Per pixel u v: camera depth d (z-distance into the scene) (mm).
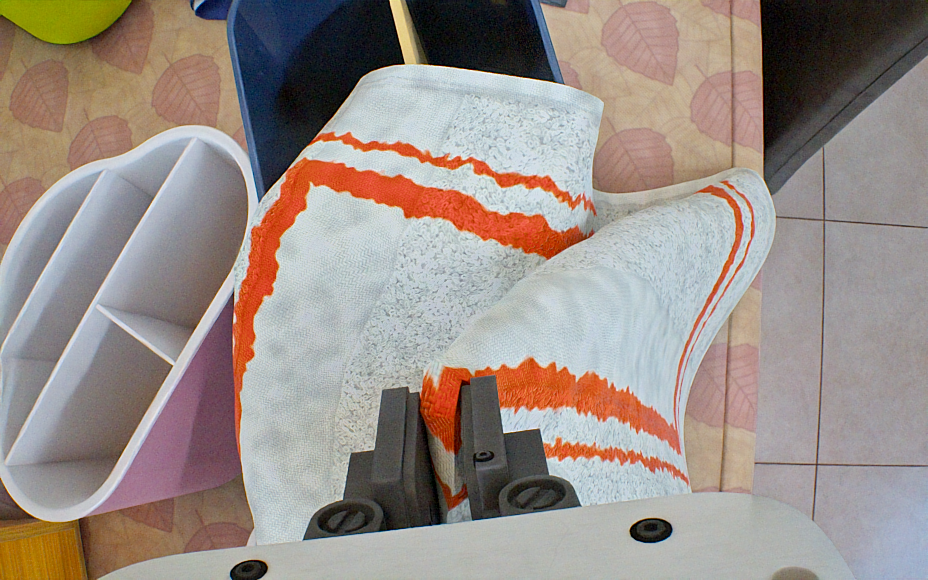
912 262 1198
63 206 381
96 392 377
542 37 315
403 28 332
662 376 352
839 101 583
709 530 114
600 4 492
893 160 1216
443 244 303
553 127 304
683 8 489
